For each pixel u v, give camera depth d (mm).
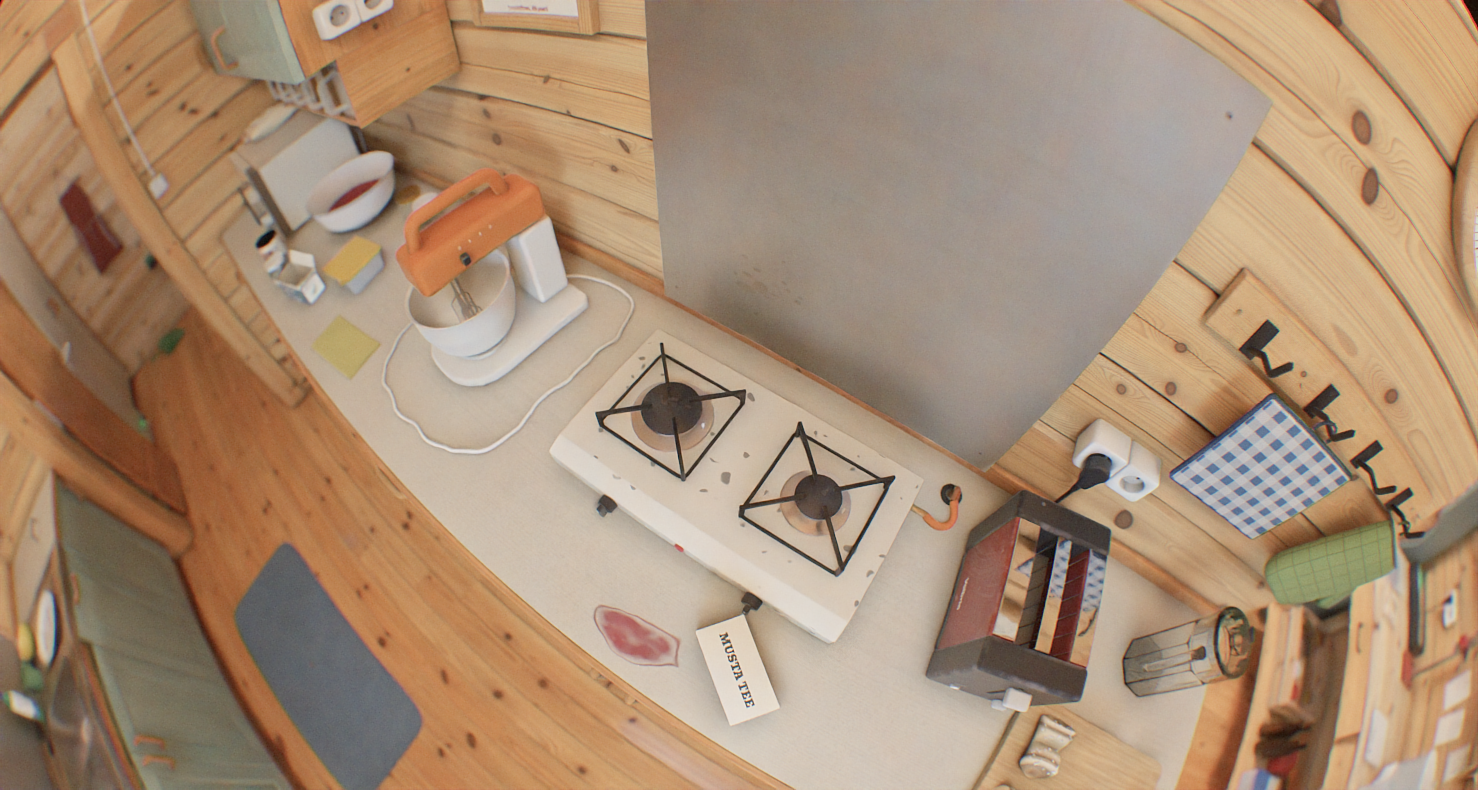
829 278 681
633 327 952
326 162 1103
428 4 620
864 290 660
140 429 1533
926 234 539
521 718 1327
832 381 846
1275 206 265
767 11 428
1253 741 960
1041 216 435
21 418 467
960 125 418
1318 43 129
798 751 598
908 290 615
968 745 594
